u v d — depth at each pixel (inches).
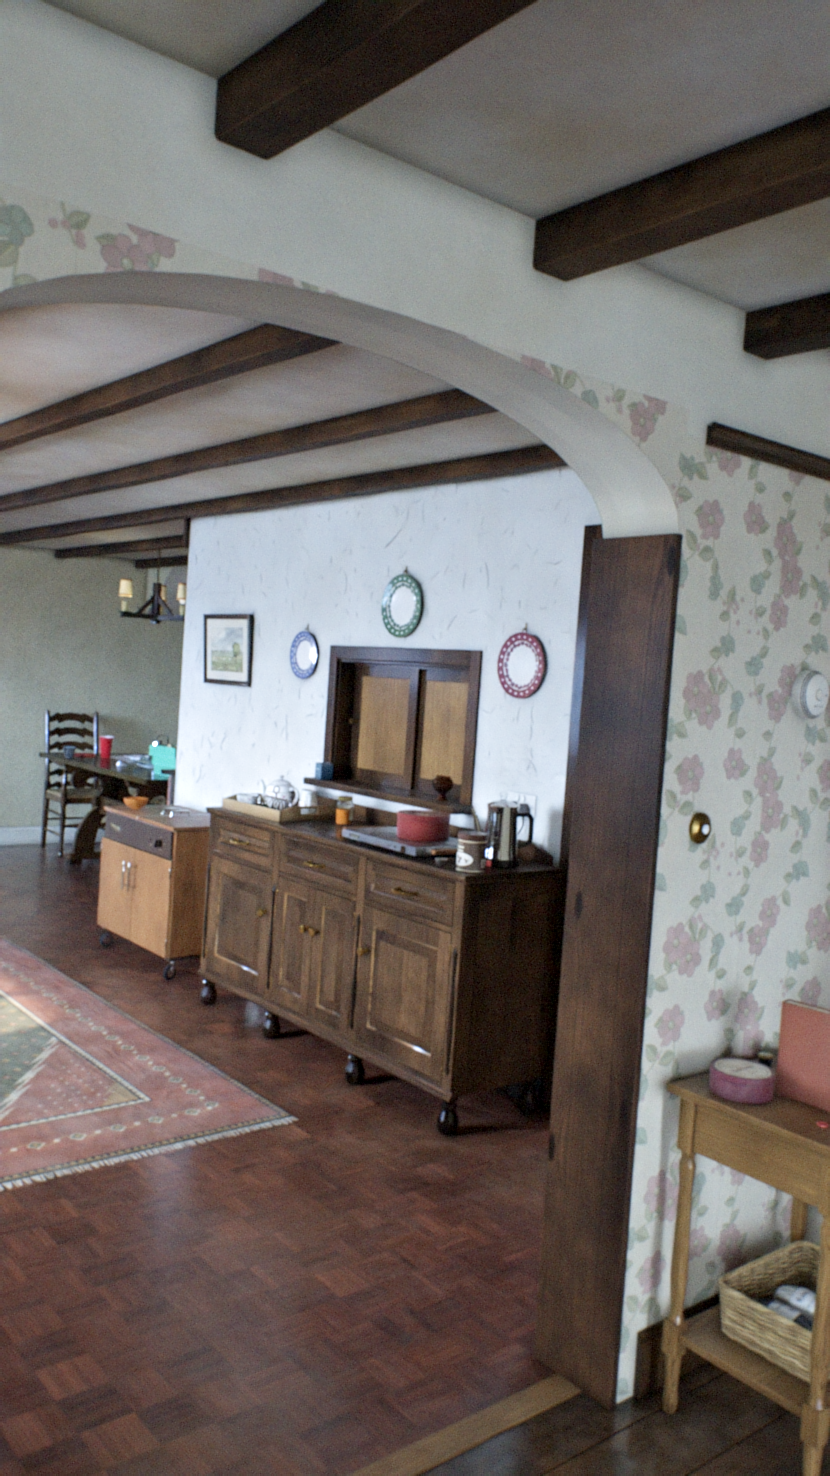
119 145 58.76
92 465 188.29
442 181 72.17
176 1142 137.26
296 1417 88.64
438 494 176.94
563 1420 90.52
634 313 84.45
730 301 90.60
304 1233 117.44
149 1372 92.99
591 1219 93.93
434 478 165.20
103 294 64.64
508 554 164.35
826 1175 81.76
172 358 118.78
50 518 265.58
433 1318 103.52
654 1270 95.03
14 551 336.17
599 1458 86.40
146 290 64.89
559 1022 97.24
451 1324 102.76
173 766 279.02
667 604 89.42
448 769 180.15
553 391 81.52
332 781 191.97
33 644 341.56
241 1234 116.37
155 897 208.94
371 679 195.10
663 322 86.58
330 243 67.26
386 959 154.70
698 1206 98.31
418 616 178.77
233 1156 134.67
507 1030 149.27
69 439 167.13
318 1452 84.88
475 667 168.37
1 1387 89.95
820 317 87.58
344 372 119.53
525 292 77.39
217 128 61.71
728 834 96.98
